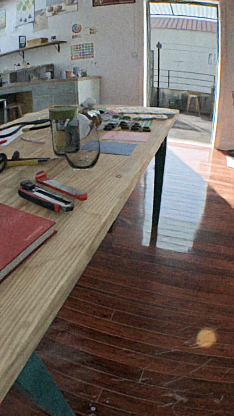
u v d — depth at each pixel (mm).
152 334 985
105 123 956
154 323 1035
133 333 994
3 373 181
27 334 221
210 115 5283
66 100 2782
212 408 657
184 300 1136
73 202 408
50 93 2792
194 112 5700
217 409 649
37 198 426
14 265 299
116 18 2606
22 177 539
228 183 2225
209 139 3534
